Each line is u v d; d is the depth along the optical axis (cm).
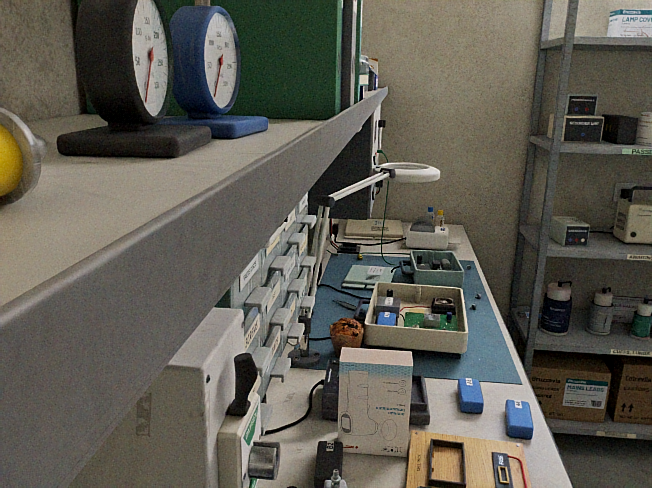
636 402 245.2
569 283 270.6
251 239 22.1
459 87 252.1
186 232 15.1
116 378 11.6
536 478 97.9
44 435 9.2
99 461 54.4
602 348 233.0
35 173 19.6
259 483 95.5
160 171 27.9
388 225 254.3
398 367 97.9
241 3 60.1
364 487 95.0
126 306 11.9
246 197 21.1
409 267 205.5
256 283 78.4
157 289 13.4
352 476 97.6
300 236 102.1
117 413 11.7
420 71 252.2
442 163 262.1
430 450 100.1
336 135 50.8
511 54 245.8
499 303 277.4
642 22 223.8
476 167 260.8
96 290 10.6
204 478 53.5
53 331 9.3
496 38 244.8
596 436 262.9
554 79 246.6
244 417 58.1
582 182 257.1
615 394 248.2
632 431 242.8
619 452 251.7
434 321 147.4
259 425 63.4
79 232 17.0
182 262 14.9
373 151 167.2
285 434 108.8
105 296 11.0
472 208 266.2
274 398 120.9
